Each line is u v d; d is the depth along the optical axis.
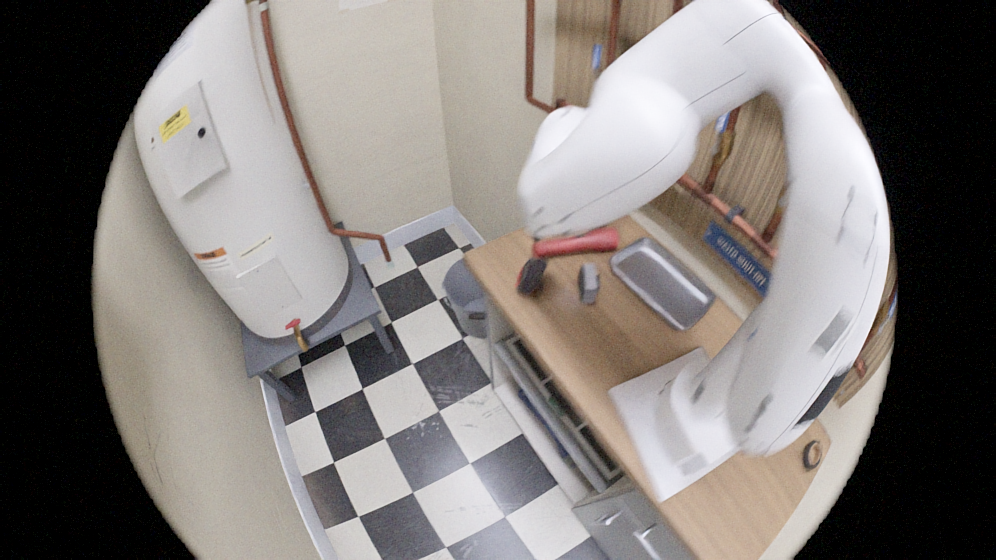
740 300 0.569
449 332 1.500
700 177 0.529
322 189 1.366
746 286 0.527
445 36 1.075
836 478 0.327
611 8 0.444
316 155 1.244
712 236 0.556
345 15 0.892
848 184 0.073
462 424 1.249
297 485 1.002
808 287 0.111
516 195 1.207
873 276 0.074
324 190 1.376
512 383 1.237
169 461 0.402
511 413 1.166
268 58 0.546
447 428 1.239
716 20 0.126
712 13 0.126
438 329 1.510
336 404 1.289
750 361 0.171
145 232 0.620
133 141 0.479
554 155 0.243
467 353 1.436
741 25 0.114
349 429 1.225
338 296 1.175
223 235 0.711
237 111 0.565
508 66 0.877
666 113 0.178
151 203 0.676
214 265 0.766
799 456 0.374
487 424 1.248
